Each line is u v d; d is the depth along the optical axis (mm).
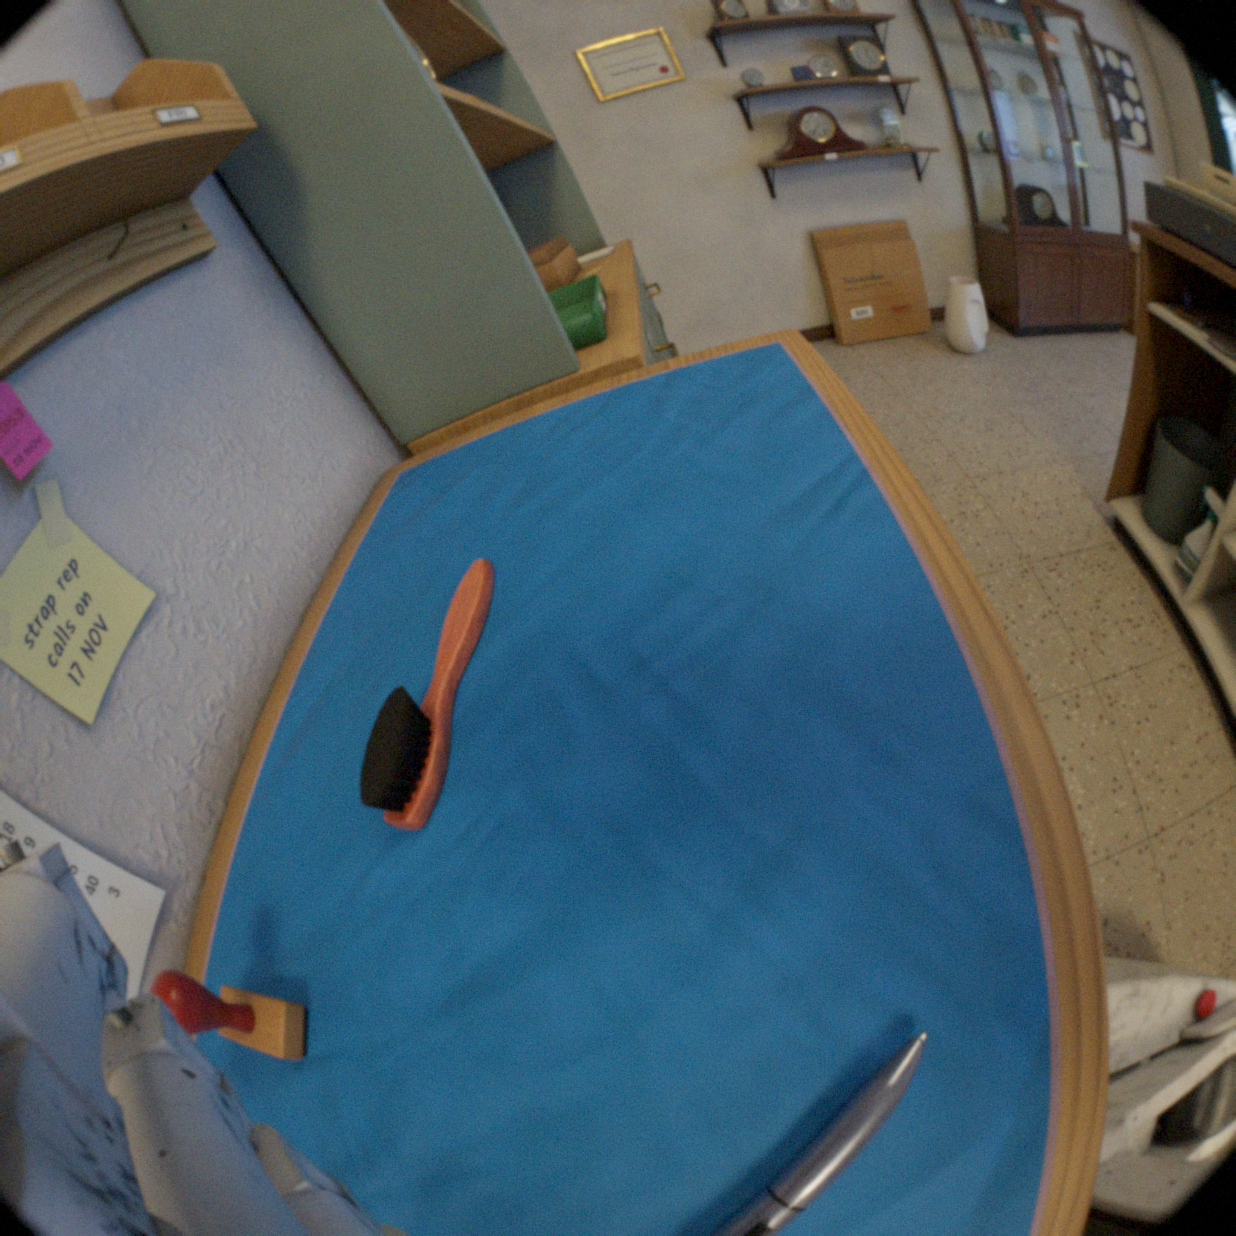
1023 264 1337
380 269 412
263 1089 142
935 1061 88
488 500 387
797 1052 109
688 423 348
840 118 1287
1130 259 1021
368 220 368
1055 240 1170
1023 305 1491
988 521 1185
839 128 1238
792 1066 107
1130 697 719
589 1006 143
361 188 339
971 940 107
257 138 268
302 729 301
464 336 477
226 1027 154
